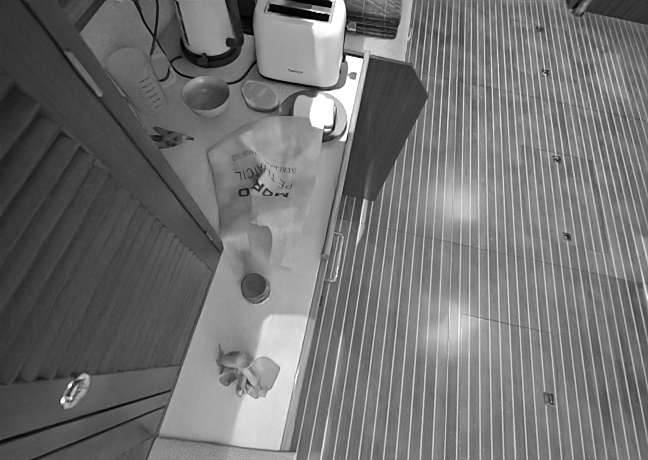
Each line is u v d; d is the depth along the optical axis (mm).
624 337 1600
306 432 1327
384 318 1541
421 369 1462
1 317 226
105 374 353
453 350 1508
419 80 1010
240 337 619
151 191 364
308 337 630
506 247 1750
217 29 821
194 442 541
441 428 1373
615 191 1968
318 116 808
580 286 1693
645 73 2452
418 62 2293
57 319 270
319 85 876
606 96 2310
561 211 1876
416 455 1326
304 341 627
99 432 370
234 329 624
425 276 1645
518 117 2154
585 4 2597
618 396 1485
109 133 280
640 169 2056
